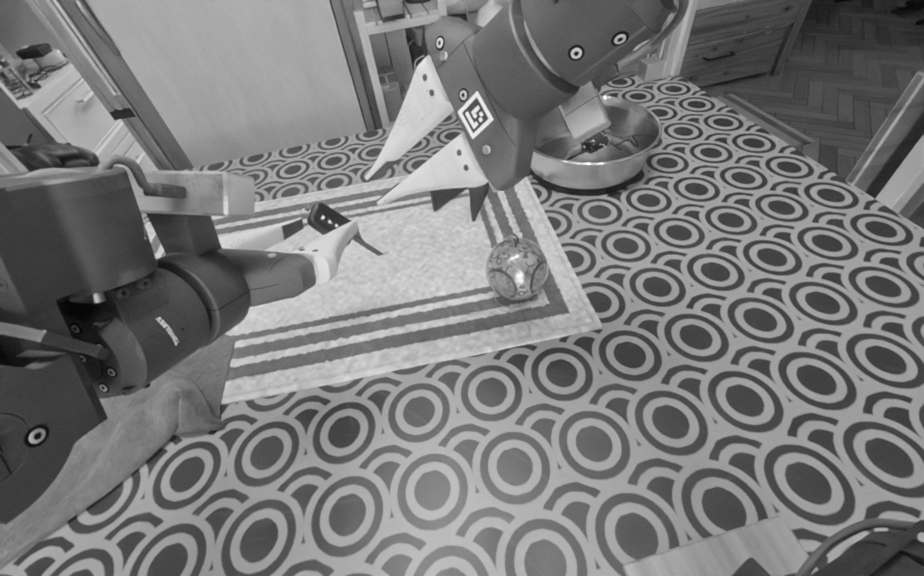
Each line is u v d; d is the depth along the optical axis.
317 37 0.924
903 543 0.196
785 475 0.367
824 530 0.338
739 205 0.612
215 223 0.706
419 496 0.386
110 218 0.194
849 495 0.352
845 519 0.341
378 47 1.509
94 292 0.193
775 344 0.454
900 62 2.361
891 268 0.508
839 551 0.328
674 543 0.342
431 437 0.422
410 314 0.529
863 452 0.374
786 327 0.467
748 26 2.151
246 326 0.543
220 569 0.362
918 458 0.366
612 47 0.203
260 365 0.499
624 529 0.352
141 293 0.215
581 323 0.494
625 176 0.644
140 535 0.387
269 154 0.860
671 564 0.324
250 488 0.406
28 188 0.167
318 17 0.899
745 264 0.535
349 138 0.873
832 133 1.959
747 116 2.127
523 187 0.688
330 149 0.849
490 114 0.255
